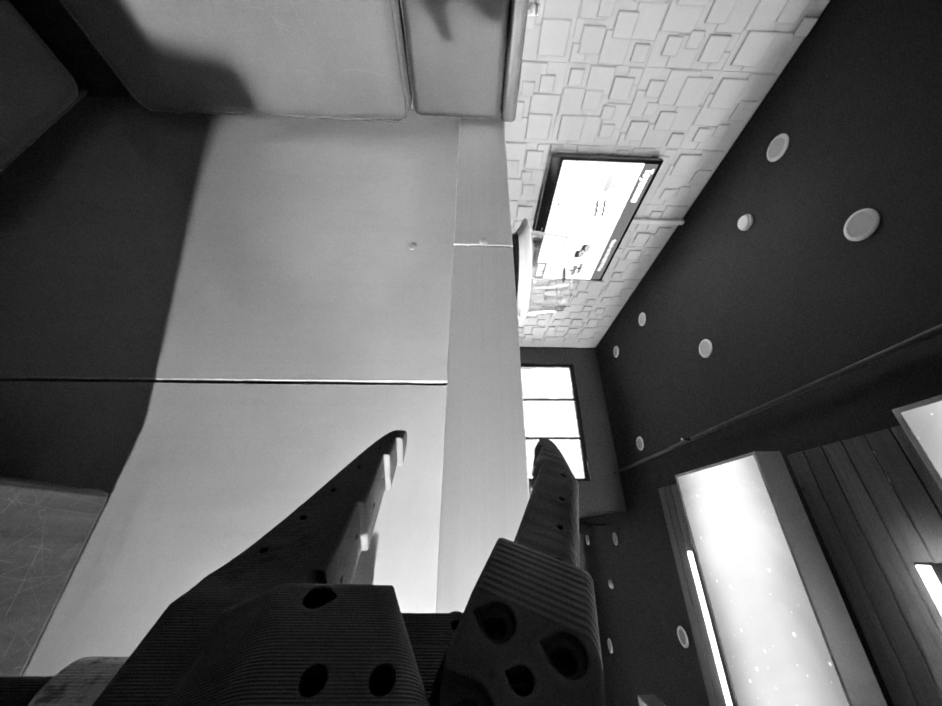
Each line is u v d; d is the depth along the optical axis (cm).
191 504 26.5
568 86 225.5
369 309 36.2
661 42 205.9
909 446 152.1
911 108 154.4
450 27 42.5
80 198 42.2
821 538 190.8
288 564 6.6
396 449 11.4
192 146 48.3
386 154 49.5
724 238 267.2
